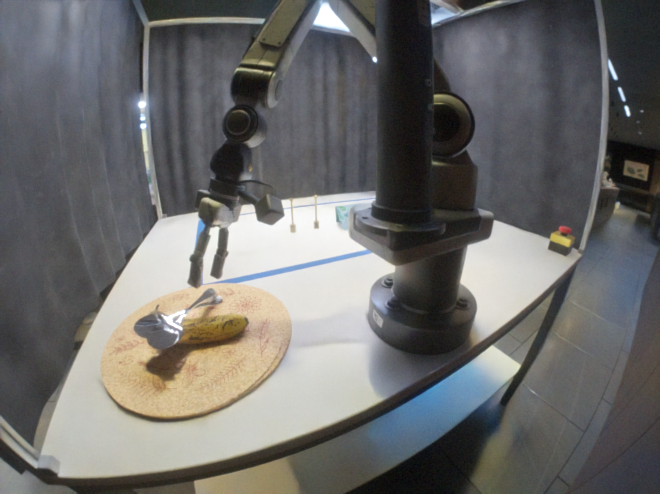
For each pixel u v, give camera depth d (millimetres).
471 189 268
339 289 482
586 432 619
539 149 697
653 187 5397
